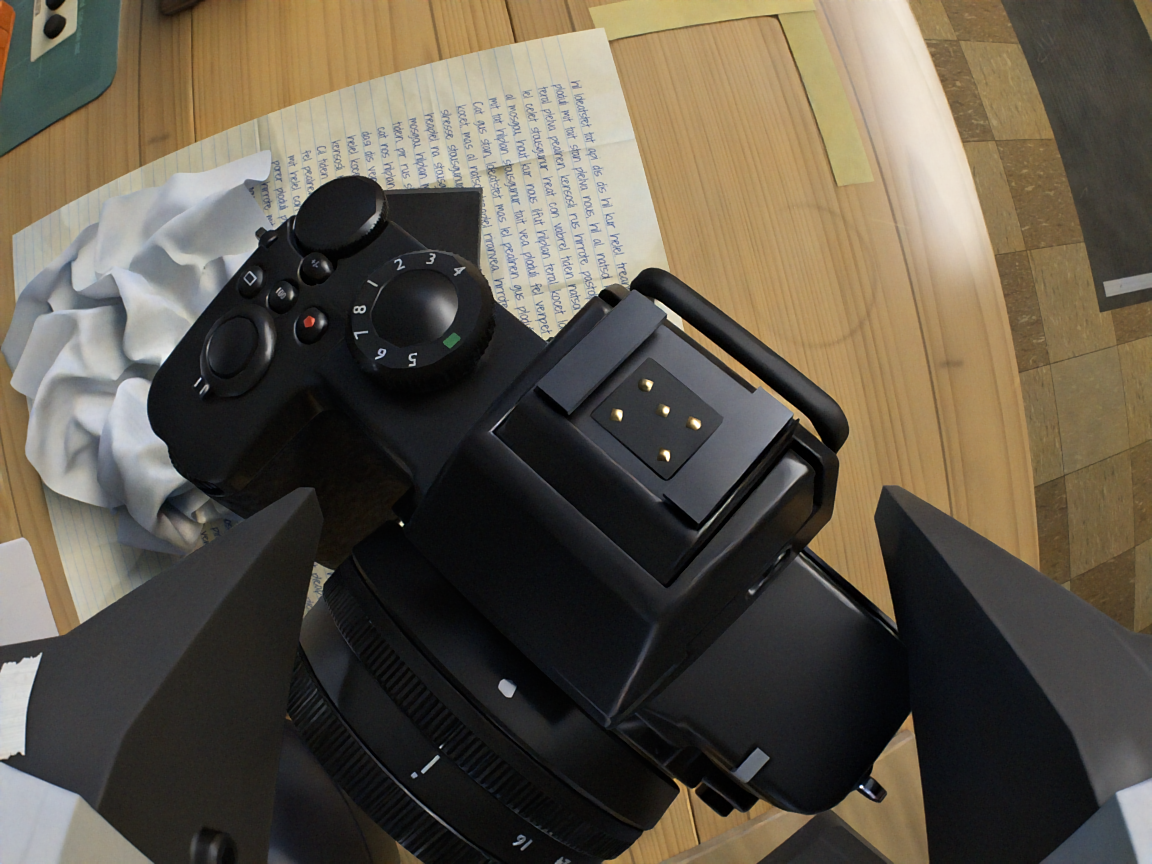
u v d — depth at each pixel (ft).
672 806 0.941
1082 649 0.185
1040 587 0.223
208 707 0.207
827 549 0.927
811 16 0.876
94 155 0.836
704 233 0.892
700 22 0.870
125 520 0.856
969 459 0.930
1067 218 3.934
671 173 0.885
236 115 0.848
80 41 0.810
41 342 0.778
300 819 0.654
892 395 0.918
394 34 0.853
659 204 0.887
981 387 0.925
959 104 3.848
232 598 0.234
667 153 0.883
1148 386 4.048
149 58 0.830
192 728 0.194
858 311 0.909
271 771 0.248
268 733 0.251
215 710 0.211
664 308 0.892
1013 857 0.165
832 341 0.909
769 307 0.902
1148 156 3.932
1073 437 4.028
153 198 0.838
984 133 3.868
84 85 0.818
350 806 0.719
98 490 0.848
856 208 0.900
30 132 0.816
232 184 0.834
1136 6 3.865
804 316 0.905
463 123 0.864
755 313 0.902
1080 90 3.868
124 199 0.804
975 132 3.864
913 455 0.925
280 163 0.854
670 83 0.877
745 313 0.901
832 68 0.883
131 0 0.818
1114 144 3.908
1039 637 0.195
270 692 0.258
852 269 0.905
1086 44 3.851
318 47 0.848
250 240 0.845
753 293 0.900
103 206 0.789
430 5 0.852
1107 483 4.069
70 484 0.814
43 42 0.800
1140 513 4.107
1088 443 4.039
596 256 0.884
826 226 0.899
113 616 0.209
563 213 0.878
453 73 0.858
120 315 0.832
